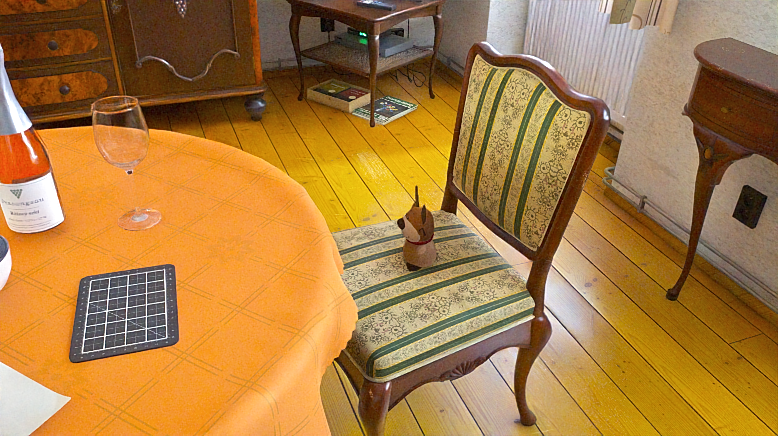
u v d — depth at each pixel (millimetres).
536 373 1846
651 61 2368
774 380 1846
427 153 3019
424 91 3688
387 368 1277
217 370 792
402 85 3760
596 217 2575
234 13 2931
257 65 3097
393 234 1590
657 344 1961
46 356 804
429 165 2917
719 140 1818
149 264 971
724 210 2174
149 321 859
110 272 952
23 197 963
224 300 905
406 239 1455
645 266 2302
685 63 2221
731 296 2169
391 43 3407
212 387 768
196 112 3353
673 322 2049
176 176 1203
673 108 2308
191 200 1131
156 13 2810
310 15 3212
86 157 1258
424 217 1375
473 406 1737
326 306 903
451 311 1362
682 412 1738
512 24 3475
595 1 2884
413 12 3151
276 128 3209
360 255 1514
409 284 1424
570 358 1901
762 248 2058
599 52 2914
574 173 1287
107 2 2862
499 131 1445
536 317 1465
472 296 1403
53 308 881
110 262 972
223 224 1069
